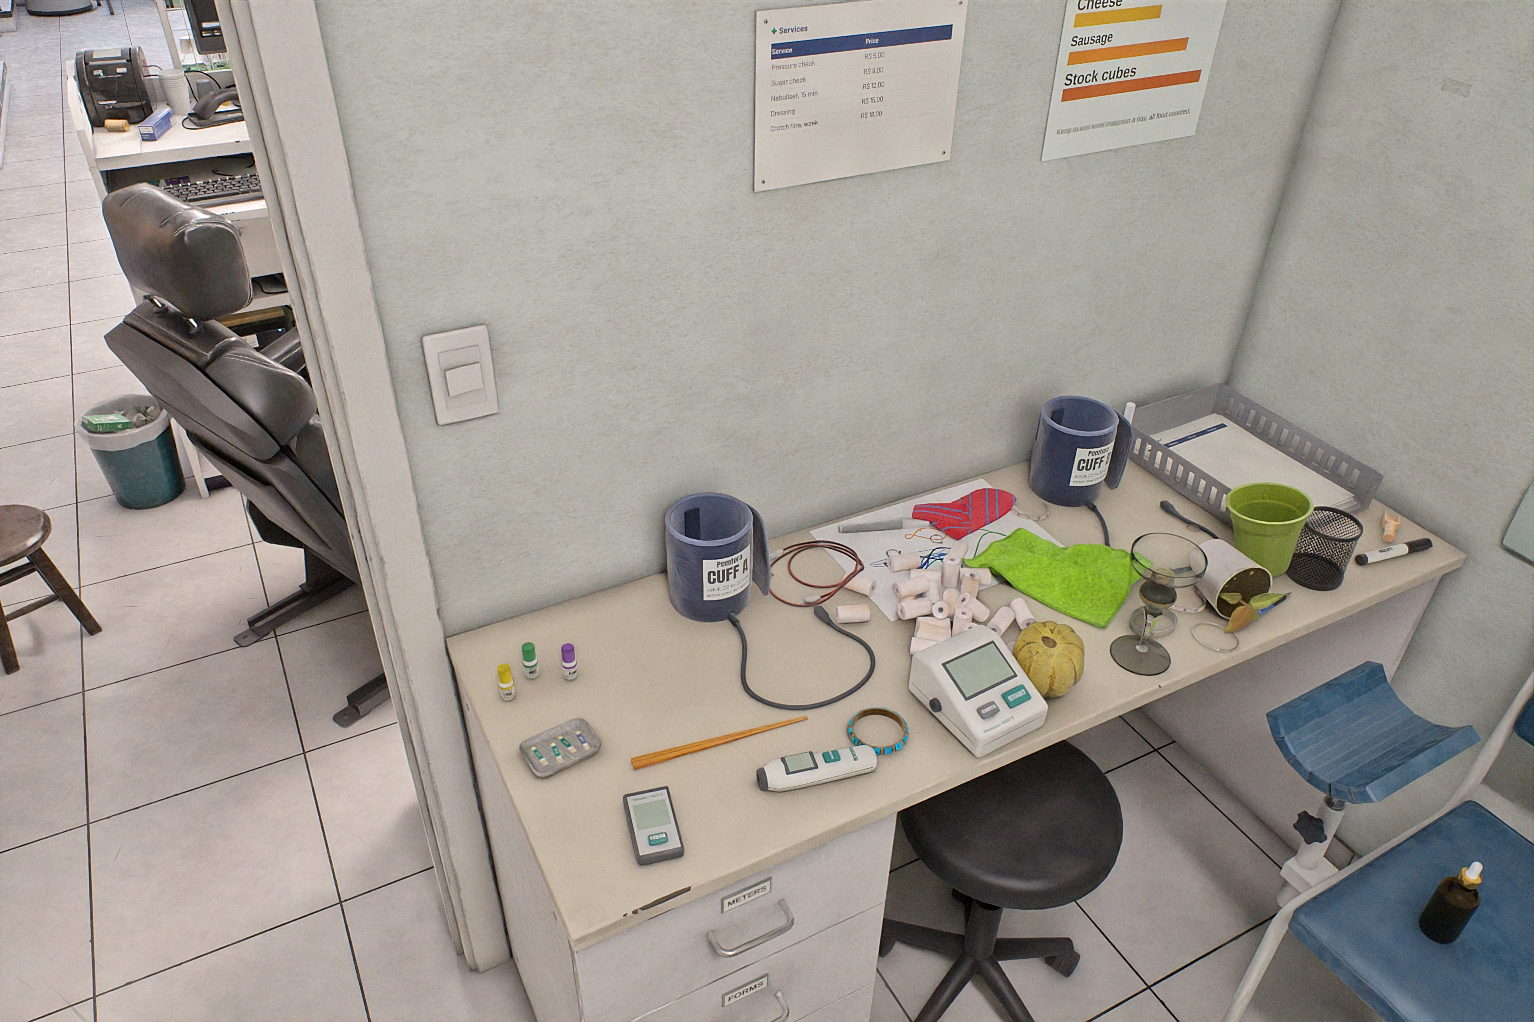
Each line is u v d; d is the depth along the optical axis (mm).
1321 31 1696
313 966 1936
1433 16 1568
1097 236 1702
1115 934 2016
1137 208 1711
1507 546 1659
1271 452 1908
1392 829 1999
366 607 2713
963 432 1795
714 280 1419
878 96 1384
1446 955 1450
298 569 2828
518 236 1264
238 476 2163
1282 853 2167
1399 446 1789
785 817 1278
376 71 1103
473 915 1839
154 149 2580
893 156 1442
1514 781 1763
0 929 1984
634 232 1330
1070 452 1736
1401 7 1605
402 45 1101
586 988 1245
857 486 1746
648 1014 1336
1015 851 1558
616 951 1234
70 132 5672
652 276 1373
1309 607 1601
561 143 1230
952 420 1768
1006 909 2054
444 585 1472
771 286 1465
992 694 1373
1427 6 1572
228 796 2235
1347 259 1785
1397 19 1614
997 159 1531
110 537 2922
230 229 1859
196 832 2162
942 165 1492
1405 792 1953
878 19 1328
